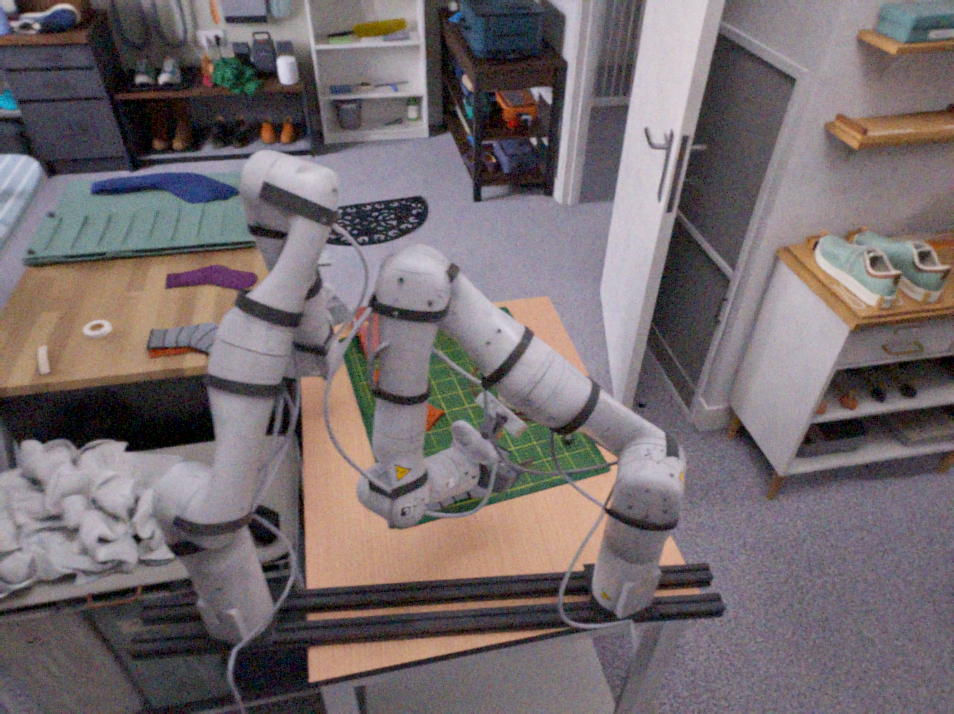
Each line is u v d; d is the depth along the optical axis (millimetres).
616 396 2587
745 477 2363
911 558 2129
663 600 1126
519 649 1150
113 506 1319
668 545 1243
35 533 1321
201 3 4022
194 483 870
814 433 2248
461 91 4185
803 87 1762
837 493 2317
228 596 974
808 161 1868
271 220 831
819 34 1692
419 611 1137
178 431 1594
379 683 1574
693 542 2157
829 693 1810
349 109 4359
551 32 3693
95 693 1553
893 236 2083
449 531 1258
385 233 3585
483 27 3360
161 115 4209
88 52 3640
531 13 3361
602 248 3514
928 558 2130
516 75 3478
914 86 1786
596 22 3270
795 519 2232
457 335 901
